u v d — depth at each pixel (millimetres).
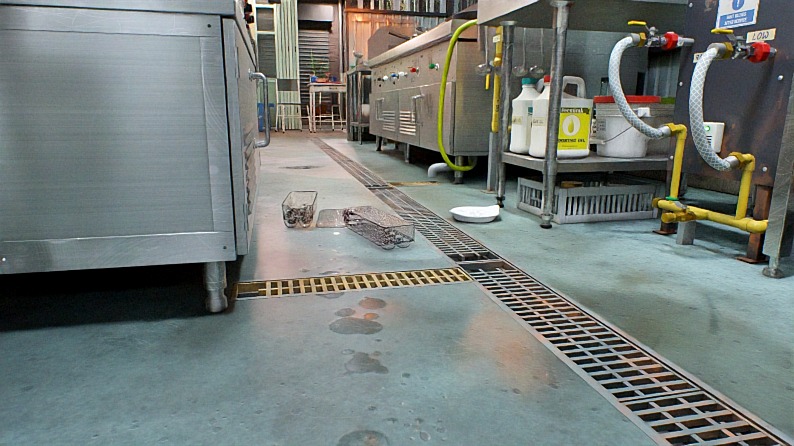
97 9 785
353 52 5746
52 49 785
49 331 876
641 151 1748
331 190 2395
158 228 878
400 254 1353
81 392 690
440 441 594
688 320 941
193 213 887
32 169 814
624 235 1575
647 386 719
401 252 1372
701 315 964
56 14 774
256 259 1300
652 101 1684
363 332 881
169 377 730
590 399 682
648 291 1090
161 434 603
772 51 1214
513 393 695
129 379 724
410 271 1219
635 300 1038
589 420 636
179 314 952
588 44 2588
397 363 775
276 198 2174
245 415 641
